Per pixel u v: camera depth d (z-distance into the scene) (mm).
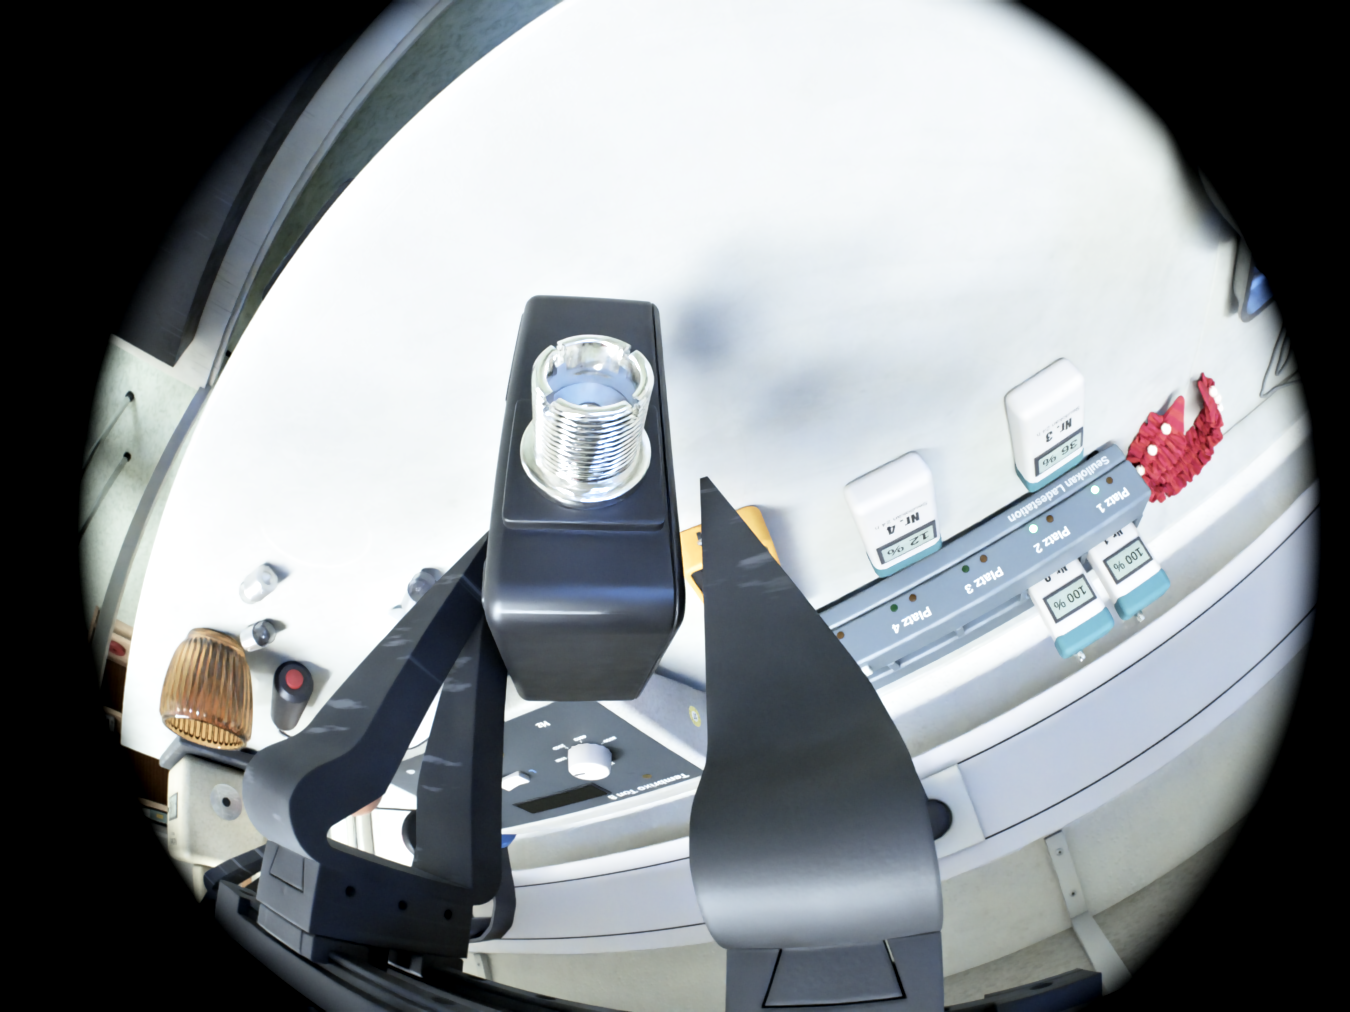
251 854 176
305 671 296
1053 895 350
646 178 137
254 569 217
